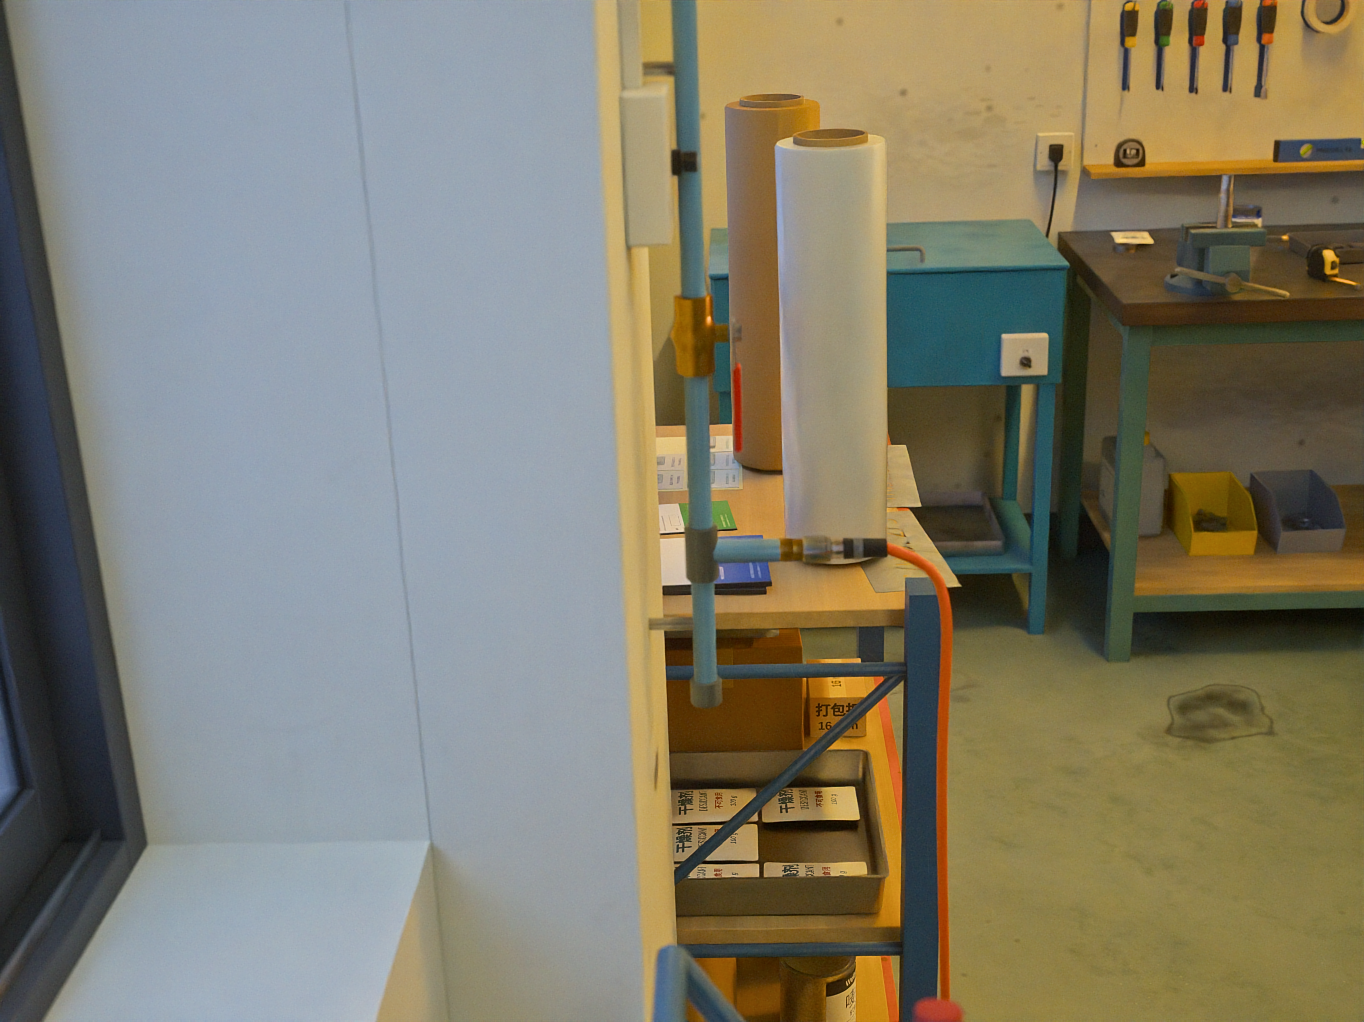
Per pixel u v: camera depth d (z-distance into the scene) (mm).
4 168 1112
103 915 1246
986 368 3762
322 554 1249
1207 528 4038
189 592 1263
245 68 1124
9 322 1150
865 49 4063
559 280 1170
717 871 2127
